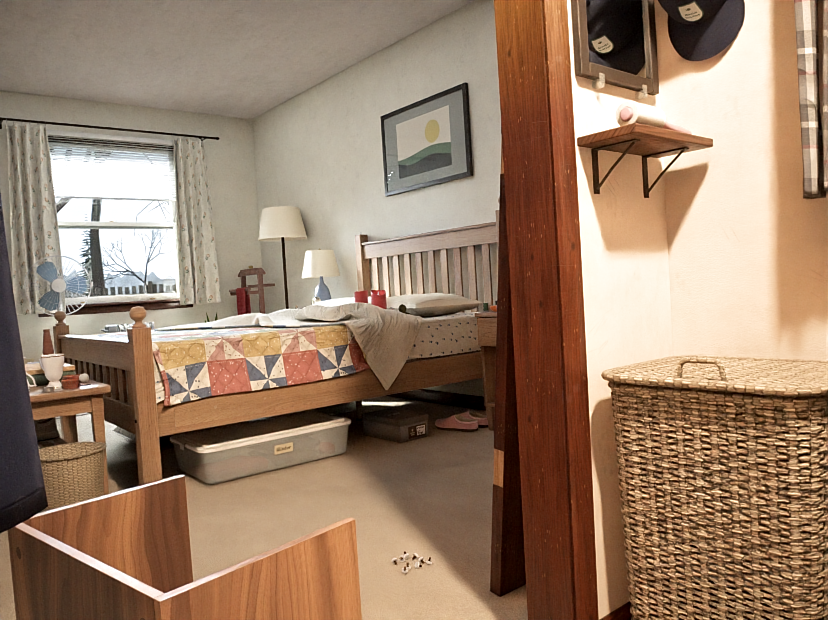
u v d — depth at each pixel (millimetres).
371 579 1759
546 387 1278
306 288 5631
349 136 4986
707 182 1410
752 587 1115
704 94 1401
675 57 1446
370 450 3198
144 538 1473
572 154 1255
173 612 915
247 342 2771
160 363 2533
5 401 486
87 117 5302
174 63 4614
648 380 1152
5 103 4937
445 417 3898
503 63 1307
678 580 1162
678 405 1129
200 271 5803
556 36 1235
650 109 1235
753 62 1318
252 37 4243
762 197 1324
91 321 5307
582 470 1265
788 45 1264
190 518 2339
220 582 974
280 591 1058
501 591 1616
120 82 4930
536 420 1303
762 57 1304
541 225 1261
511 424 1579
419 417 3387
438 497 2419
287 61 4725
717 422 1079
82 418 4595
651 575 1321
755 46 1312
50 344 2990
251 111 5941
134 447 3562
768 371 1155
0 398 484
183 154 5729
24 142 4927
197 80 5006
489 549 1913
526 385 1318
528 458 1326
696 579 1133
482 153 3926
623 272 1381
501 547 1600
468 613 1543
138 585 956
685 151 1402
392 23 4160
